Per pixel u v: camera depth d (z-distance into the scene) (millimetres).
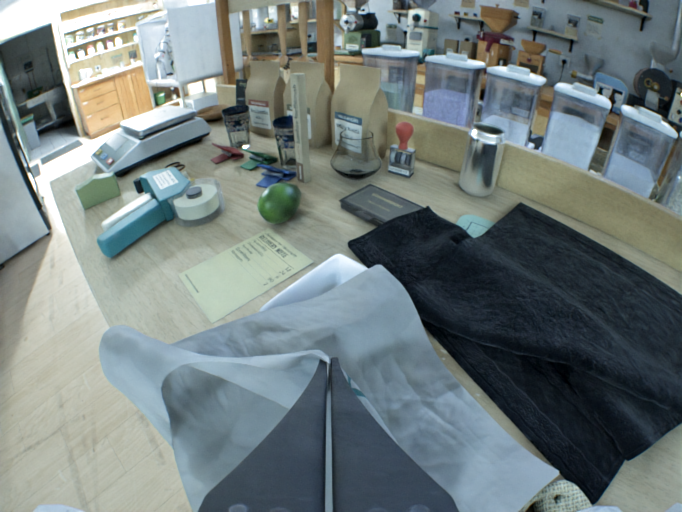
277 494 59
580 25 1727
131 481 841
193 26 2659
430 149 635
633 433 196
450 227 448
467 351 304
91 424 978
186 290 374
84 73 3532
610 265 398
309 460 74
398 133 546
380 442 83
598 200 454
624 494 173
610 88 1597
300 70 640
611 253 421
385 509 55
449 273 371
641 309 329
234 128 678
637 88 1508
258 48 3845
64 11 2814
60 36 3035
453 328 314
